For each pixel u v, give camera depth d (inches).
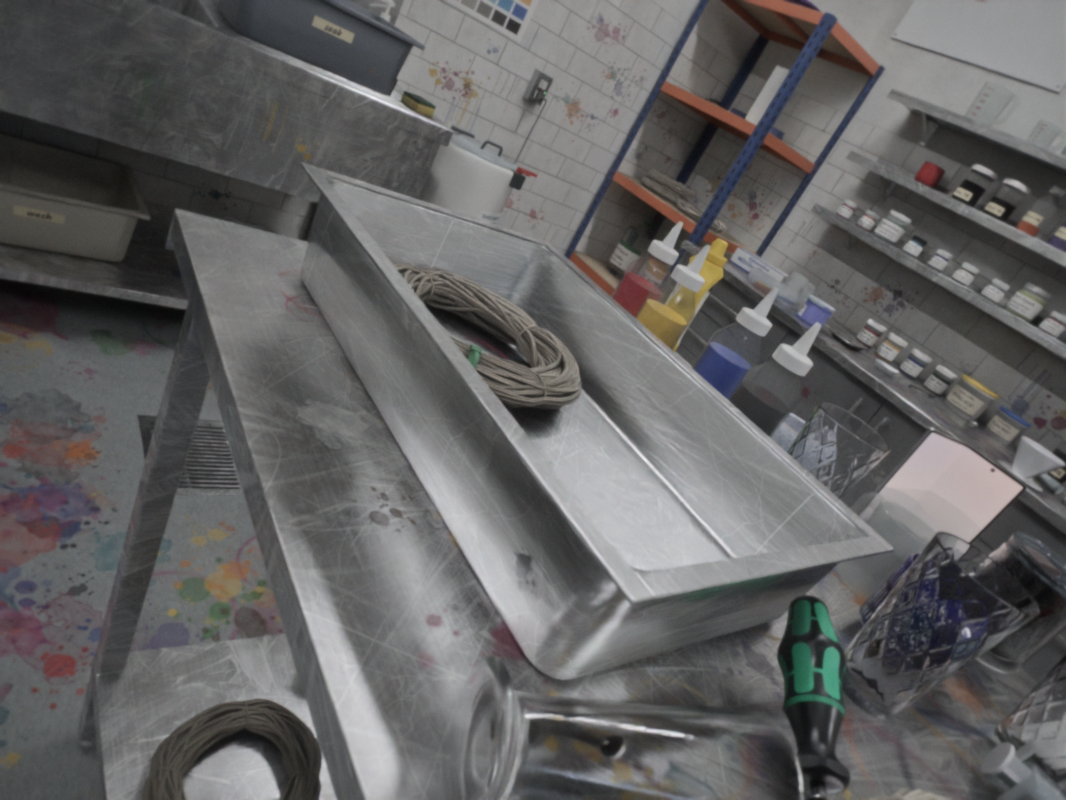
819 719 16.11
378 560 15.70
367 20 68.44
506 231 30.98
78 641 46.14
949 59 96.43
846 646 22.69
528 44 101.45
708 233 107.13
